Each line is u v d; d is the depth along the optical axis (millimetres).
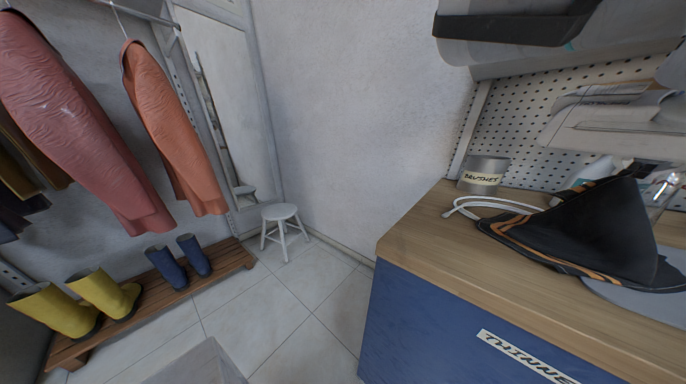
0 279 755
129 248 1037
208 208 839
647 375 148
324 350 789
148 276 1101
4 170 481
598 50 333
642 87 164
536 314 186
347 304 998
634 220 213
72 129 451
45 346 799
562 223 304
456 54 153
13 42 380
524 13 106
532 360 211
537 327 190
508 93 519
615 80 403
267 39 1113
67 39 698
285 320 916
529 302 197
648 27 86
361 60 772
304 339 831
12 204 582
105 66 782
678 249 275
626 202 218
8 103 386
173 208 1136
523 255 269
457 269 244
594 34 98
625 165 213
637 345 157
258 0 1042
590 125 202
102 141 491
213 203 810
